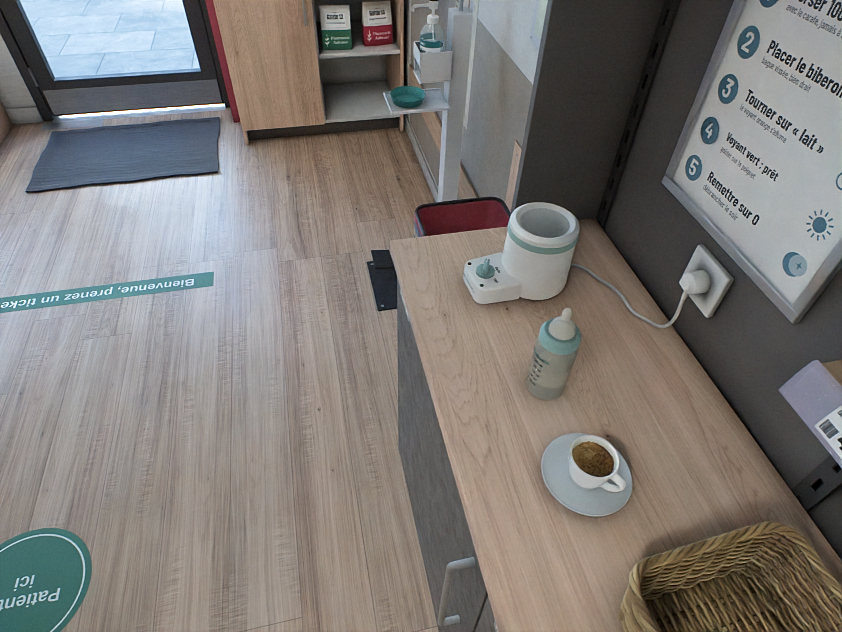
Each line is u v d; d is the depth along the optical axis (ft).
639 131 3.151
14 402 6.042
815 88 2.028
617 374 2.815
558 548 2.199
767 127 2.262
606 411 2.657
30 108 10.067
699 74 2.622
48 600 4.686
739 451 2.526
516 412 2.638
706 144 2.618
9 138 9.858
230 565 4.929
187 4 9.496
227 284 7.422
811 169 2.092
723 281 2.610
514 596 2.071
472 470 2.423
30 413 5.952
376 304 7.222
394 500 5.393
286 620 4.636
